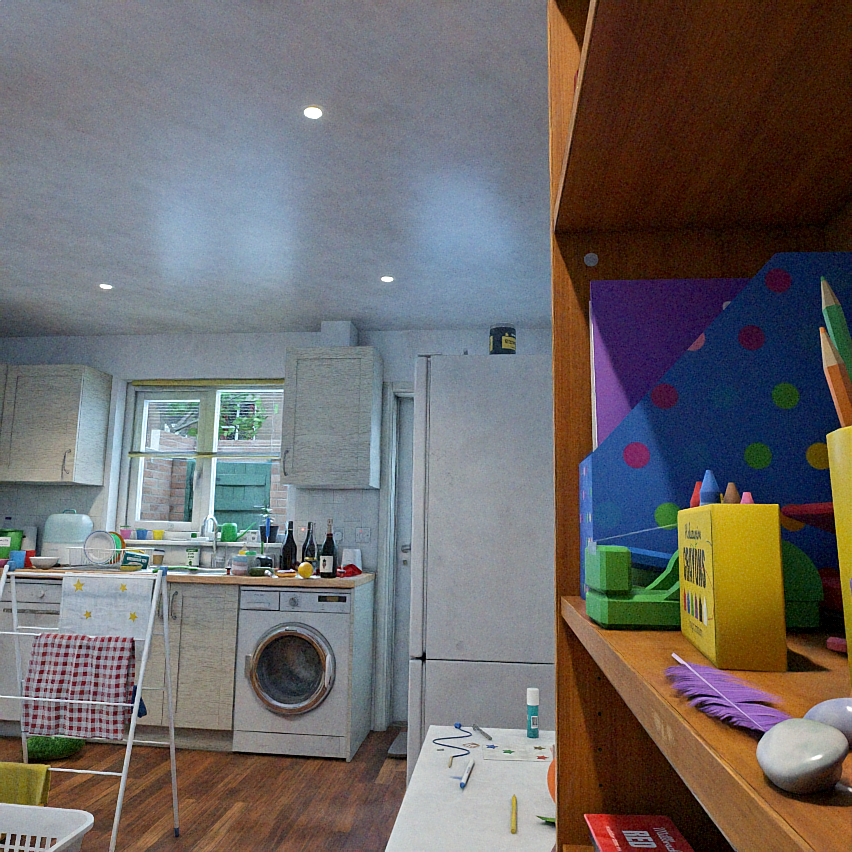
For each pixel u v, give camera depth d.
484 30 1.705
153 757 3.420
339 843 2.527
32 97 1.997
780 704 0.246
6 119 2.108
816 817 0.147
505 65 1.835
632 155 0.565
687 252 0.699
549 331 4.222
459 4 1.621
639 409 0.578
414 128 2.136
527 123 2.098
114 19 1.681
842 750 0.157
